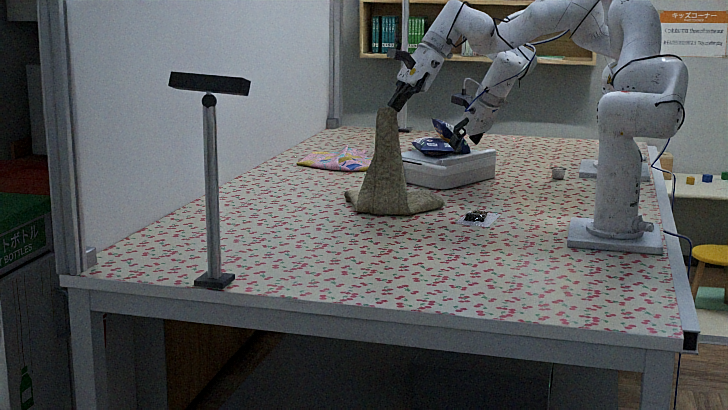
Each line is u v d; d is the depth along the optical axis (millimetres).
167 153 2214
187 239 2039
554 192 2511
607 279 1805
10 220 2014
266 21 2788
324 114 3438
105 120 1927
